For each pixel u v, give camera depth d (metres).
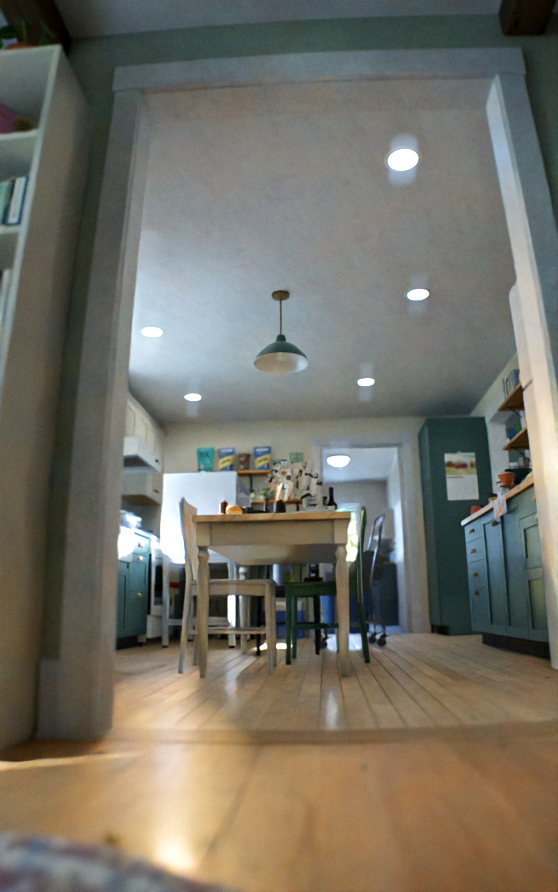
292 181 2.809
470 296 3.932
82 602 1.442
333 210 3.037
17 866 0.665
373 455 8.171
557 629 2.180
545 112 1.799
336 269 3.602
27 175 1.529
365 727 1.503
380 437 6.423
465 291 3.867
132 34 1.978
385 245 3.354
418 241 3.314
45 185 1.512
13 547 1.327
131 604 4.354
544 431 1.610
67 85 1.637
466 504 5.593
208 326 4.318
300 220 3.117
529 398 2.459
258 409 6.180
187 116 1.999
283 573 4.166
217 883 0.630
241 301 3.970
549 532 2.266
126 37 1.975
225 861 0.698
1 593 1.262
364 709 1.768
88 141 1.809
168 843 0.754
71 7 1.875
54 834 0.775
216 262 3.497
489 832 0.764
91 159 1.829
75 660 1.405
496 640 3.822
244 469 6.248
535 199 1.688
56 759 1.171
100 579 1.474
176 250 3.359
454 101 1.945
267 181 2.806
